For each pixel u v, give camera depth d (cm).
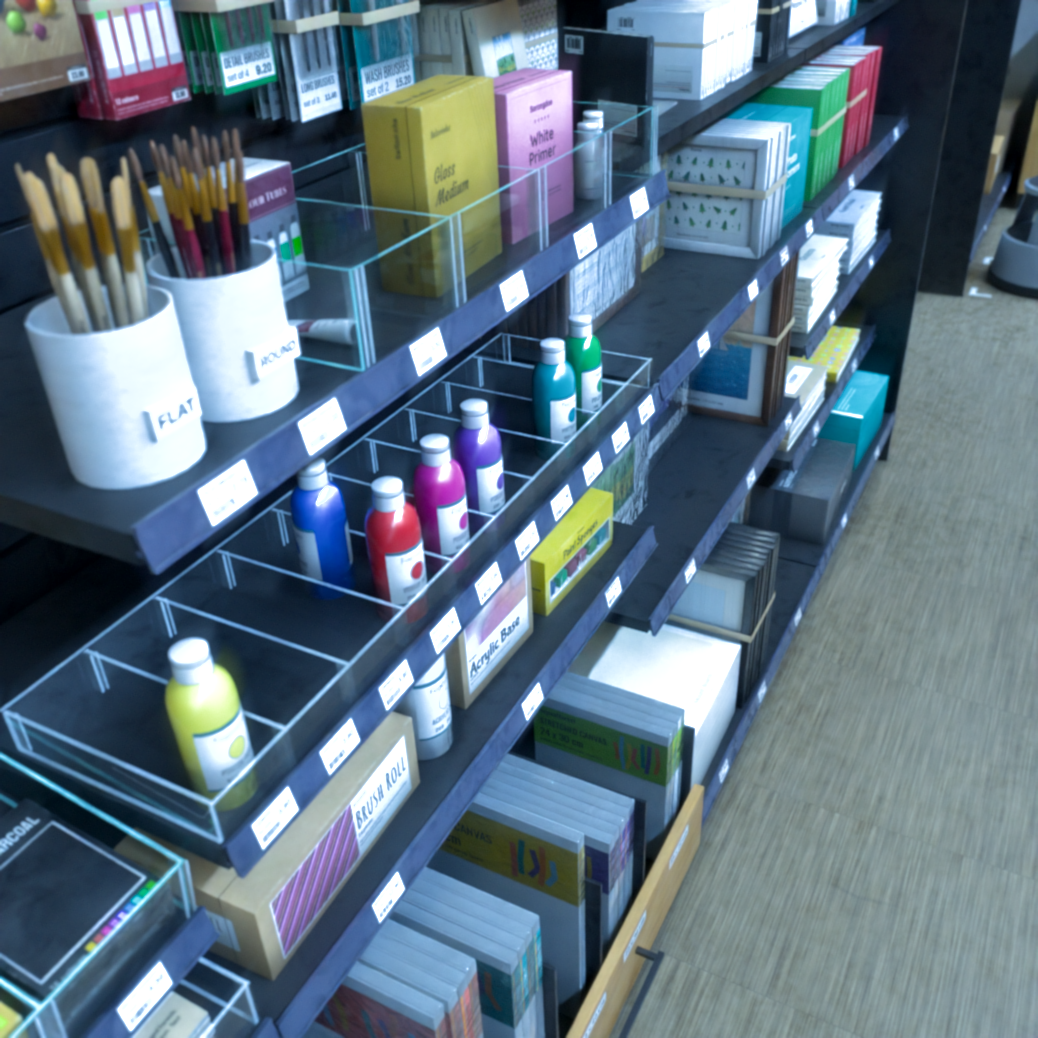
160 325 66.2
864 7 243.0
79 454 68.5
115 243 108.2
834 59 233.7
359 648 100.4
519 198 108.1
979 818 209.9
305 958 99.2
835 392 275.0
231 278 71.7
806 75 219.6
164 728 92.1
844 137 233.7
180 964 84.4
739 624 204.7
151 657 100.5
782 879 199.4
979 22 392.4
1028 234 444.0
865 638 258.2
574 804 151.6
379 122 90.1
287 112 118.7
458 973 107.5
